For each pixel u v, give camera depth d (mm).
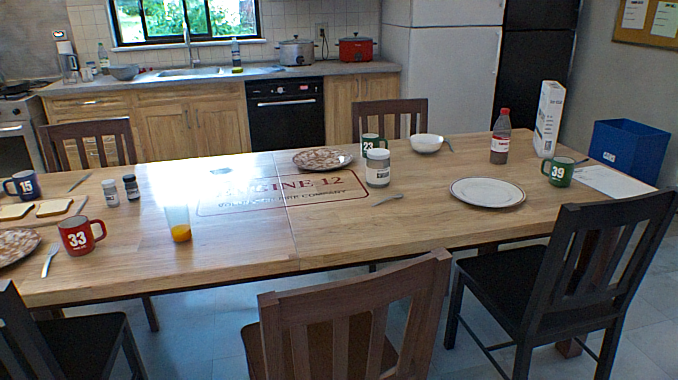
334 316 815
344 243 1224
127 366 1776
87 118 3012
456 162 1791
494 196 1471
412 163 1791
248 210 1429
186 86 3071
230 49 3567
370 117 3491
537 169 1701
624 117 3236
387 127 3553
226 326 1997
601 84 3419
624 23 3106
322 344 1275
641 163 2804
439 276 889
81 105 2967
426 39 3148
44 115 2963
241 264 1138
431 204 1438
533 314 1232
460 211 1387
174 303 2156
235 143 3325
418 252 1248
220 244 1234
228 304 2144
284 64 3401
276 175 1705
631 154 2780
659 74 2895
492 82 3410
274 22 3556
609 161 2971
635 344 1809
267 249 1204
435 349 1836
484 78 3380
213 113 3199
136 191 1499
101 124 1981
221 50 3554
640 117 3094
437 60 3233
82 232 1164
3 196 1581
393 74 3376
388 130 3565
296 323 797
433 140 1950
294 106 3296
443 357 1793
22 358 1227
